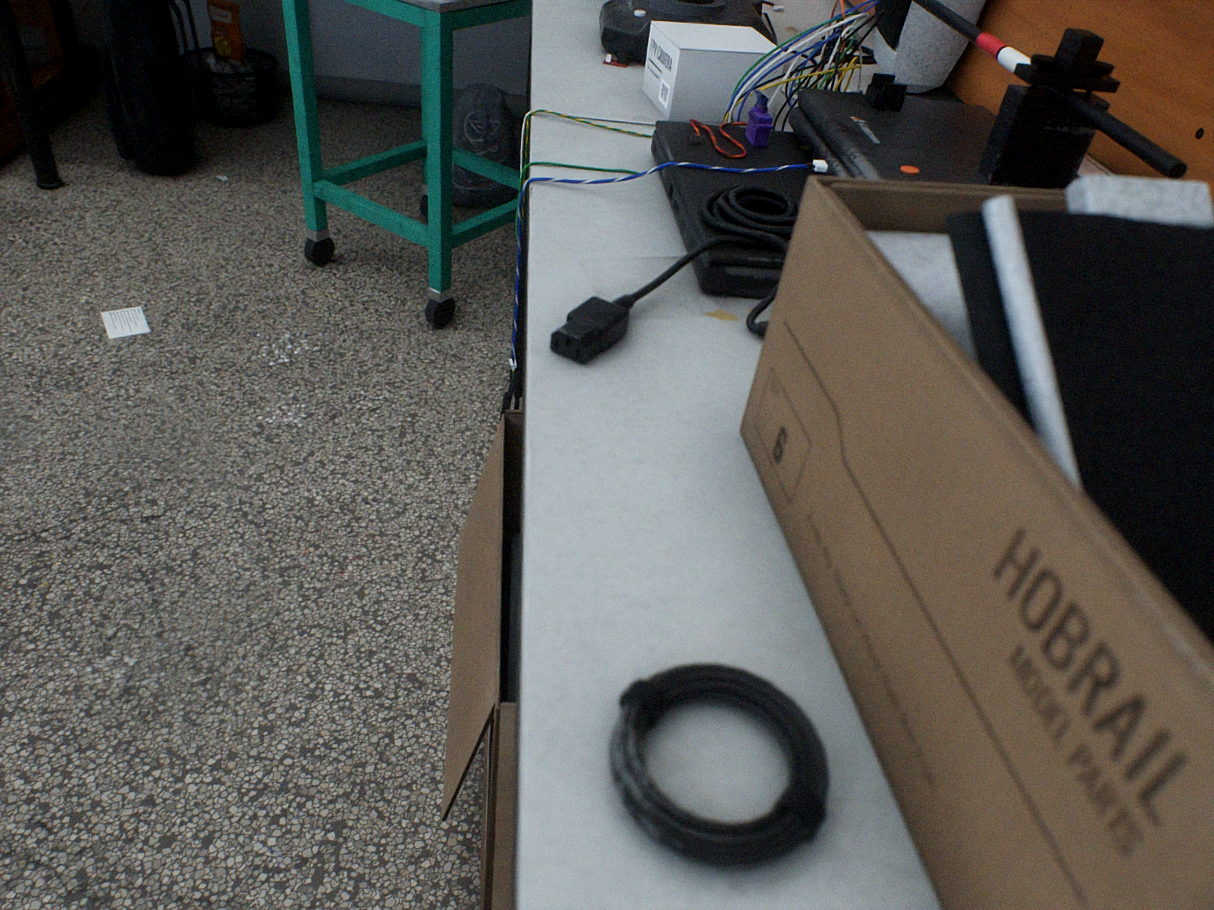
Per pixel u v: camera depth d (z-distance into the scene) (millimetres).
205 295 1874
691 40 797
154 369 1654
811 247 359
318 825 1023
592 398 457
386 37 2777
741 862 264
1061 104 553
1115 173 658
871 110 686
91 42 2735
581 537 377
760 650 341
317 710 1139
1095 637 204
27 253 1920
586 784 289
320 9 2714
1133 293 287
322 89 2861
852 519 325
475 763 1107
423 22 1513
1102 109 520
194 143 2477
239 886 961
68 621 1199
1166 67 650
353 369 1729
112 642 1182
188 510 1385
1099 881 204
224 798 1035
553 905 258
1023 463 230
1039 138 566
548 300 531
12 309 1751
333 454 1528
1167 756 184
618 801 285
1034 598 225
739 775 298
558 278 554
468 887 989
